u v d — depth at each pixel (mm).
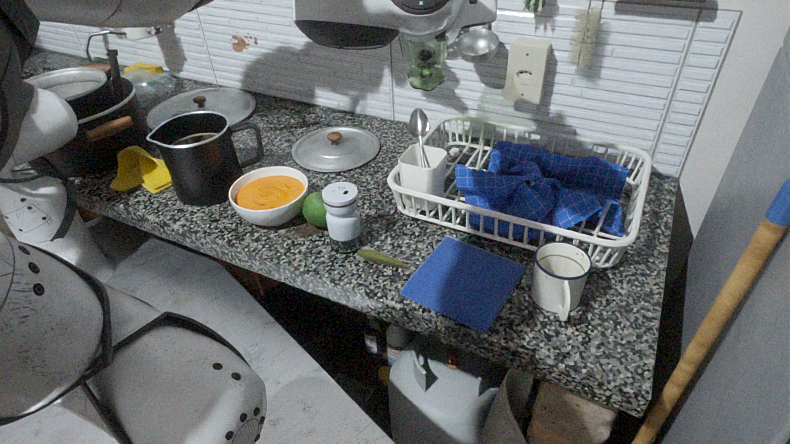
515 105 1099
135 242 1149
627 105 993
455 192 1024
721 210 832
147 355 422
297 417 790
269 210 897
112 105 1174
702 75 902
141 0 309
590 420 777
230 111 1341
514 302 785
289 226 959
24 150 858
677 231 1102
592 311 764
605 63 965
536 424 848
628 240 770
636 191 929
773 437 411
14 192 868
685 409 704
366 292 815
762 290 532
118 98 1185
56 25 1704
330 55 1252
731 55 871
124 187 1085
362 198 1021
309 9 487
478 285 805
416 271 832
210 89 1473
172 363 414
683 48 893
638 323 743
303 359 876
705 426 594
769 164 637
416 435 1295
